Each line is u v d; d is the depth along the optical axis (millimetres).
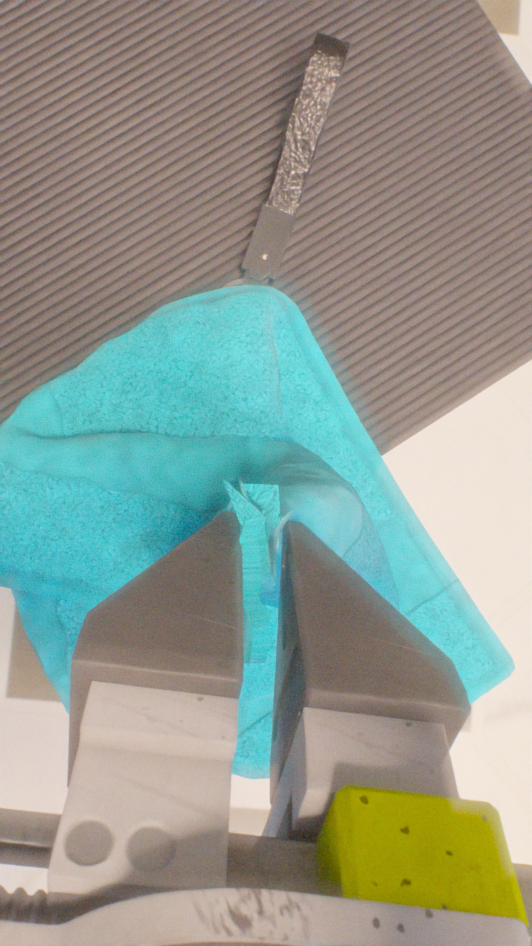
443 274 326
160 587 131
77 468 283
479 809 99
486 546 324
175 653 113
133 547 289
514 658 321
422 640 129
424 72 331
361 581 146
